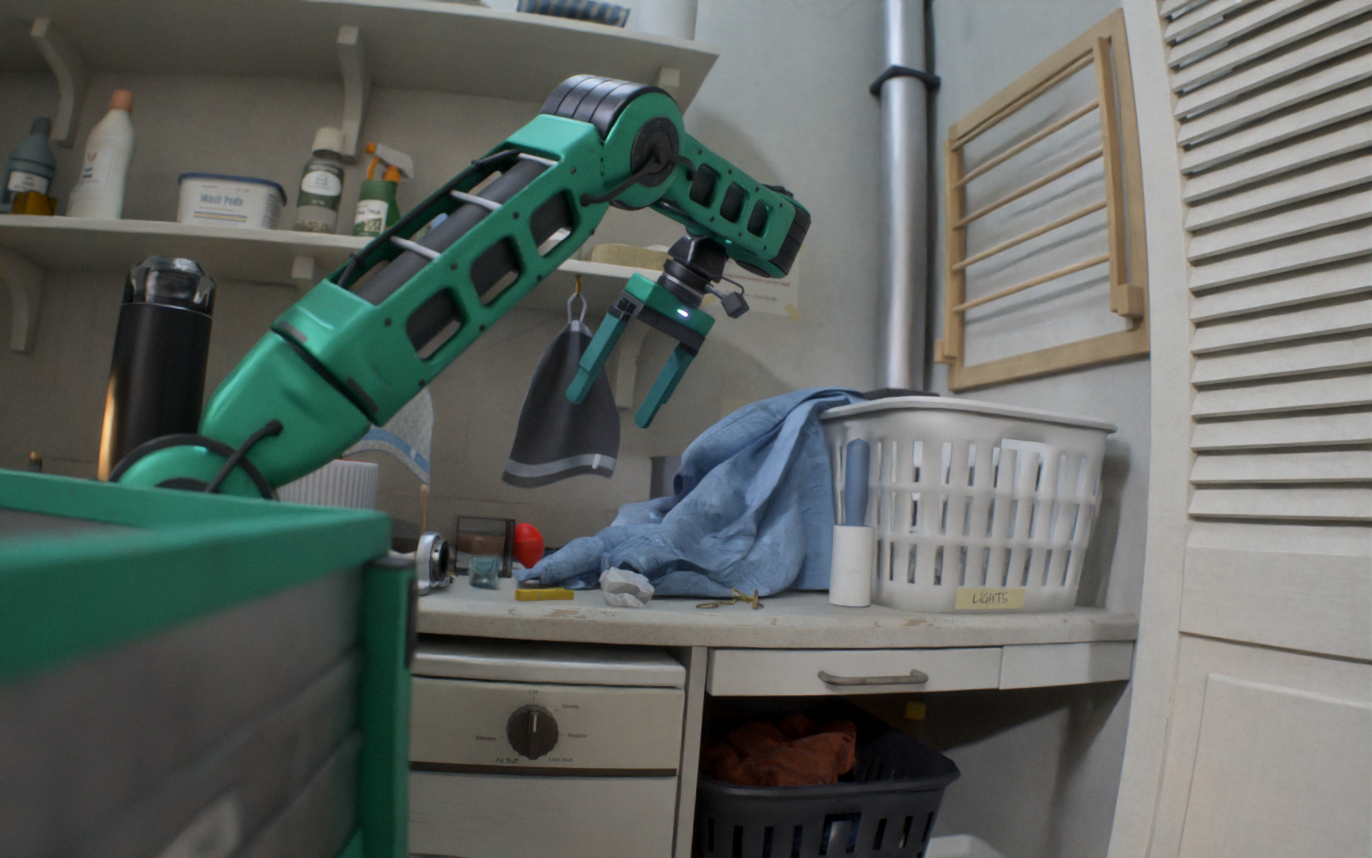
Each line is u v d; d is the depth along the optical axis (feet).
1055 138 4.111
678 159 2.185
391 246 1.960
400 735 1.175
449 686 2.551
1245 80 2.131
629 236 5.162
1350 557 1.742
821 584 3.706
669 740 2.710
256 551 0.716
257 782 0.738
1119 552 3.474
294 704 0.837
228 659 0.673
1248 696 2.000
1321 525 1.884
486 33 4.200
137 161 4.430
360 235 3.985
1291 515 1.946
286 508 1.269
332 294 1.778
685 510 3.568
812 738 3.612
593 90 2.108
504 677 2.605
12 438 4.157
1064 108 4.028
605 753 2.656
